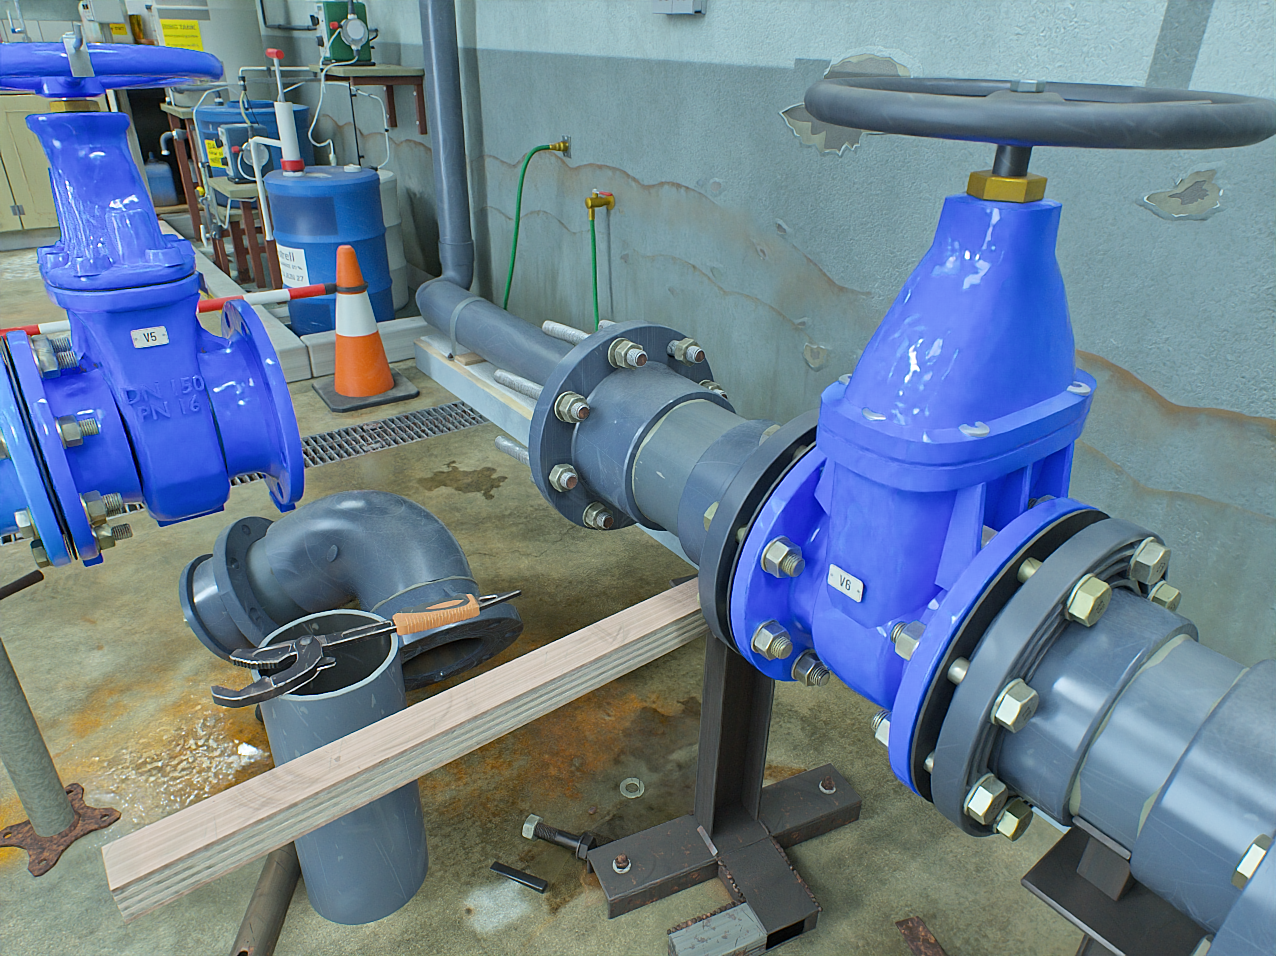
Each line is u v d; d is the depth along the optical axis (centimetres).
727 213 199.8
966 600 61.8
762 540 75.0
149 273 92.1
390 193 319.2
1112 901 66.7
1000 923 110.4
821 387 190.3
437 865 116.2
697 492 88.1
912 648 64.2
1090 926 64.8
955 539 65.3
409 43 310.1
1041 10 131.7
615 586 175.4
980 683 59.4
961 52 143.8
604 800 126.6
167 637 157.8
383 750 74.9
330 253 279.2
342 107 380.8
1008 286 59.8
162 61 86.5
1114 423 139.6
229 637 142.3
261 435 108.2
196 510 107.0
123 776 128.6
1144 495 138.7
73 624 160.5
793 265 187.4
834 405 64.6
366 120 362.3
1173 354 129.5
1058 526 64.3
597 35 221.2
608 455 99.4
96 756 132.0
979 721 59.2
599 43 221.4
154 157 482.3
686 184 208.7
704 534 87.6
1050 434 65.9
